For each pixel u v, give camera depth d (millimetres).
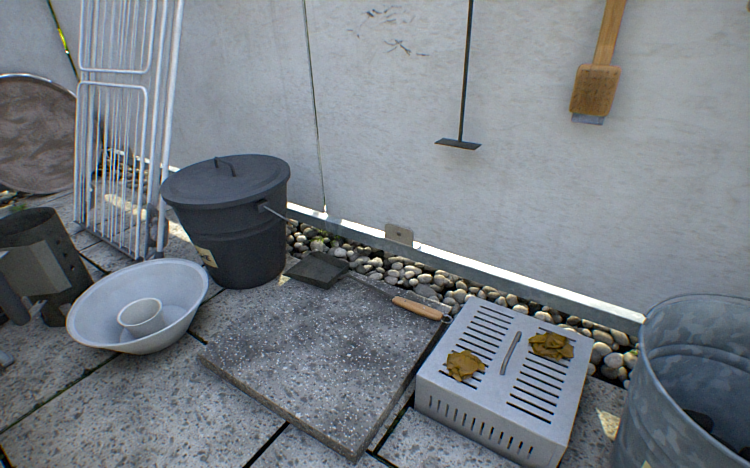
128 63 1383
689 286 665
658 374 575
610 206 682
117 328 867
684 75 533
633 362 746
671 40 523
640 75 564
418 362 746
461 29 682
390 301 881
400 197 955
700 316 528
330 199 1105
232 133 1220
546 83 646
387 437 674
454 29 689
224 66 1090
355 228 1109
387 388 682
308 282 940
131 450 634
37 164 1580
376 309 860
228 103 1160
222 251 904
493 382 627
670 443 410
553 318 889
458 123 775
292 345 777
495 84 696
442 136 810
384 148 911
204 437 654
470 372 634
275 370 725
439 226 929
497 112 719
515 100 690
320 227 1187
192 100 1260
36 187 1580
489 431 610
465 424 638
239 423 676
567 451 609
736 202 567
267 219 904
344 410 648
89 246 1227
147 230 1022
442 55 726
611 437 624
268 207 860
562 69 622
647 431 445
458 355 661
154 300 879
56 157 1633
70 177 1678
